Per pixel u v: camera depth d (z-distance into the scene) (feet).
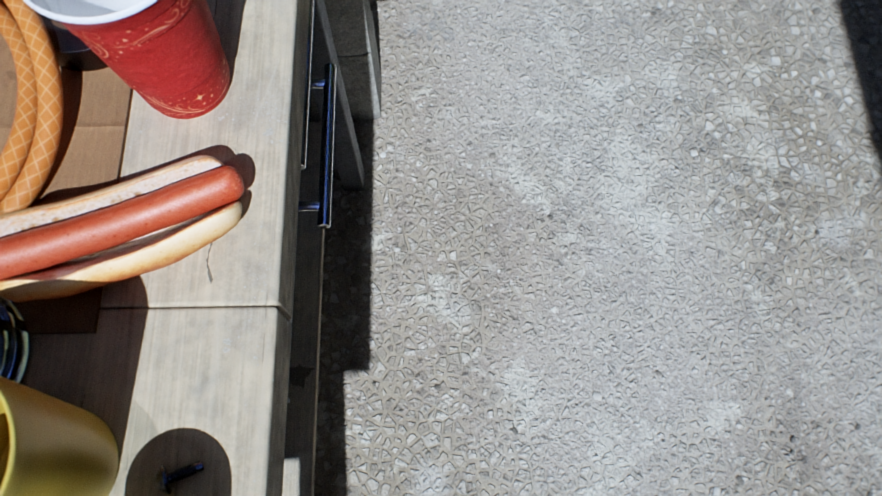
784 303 4.023
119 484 1.062
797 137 4.388
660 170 4.313
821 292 4.045
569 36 4.650
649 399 3.840
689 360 3.913
